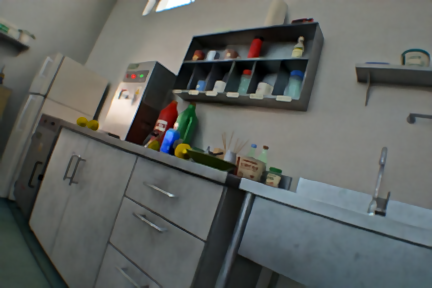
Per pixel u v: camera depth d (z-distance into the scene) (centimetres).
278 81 126.8
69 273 104.9
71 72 214.9
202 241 71.9
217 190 74.7
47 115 185.8
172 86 180.8
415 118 94.0
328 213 55.3
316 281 54.1
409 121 95.1
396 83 102.5
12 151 195.9
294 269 57.7
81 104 227.9
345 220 52.8
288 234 61.5
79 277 99.7
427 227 79.2
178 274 72.6
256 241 65.5
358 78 111.0
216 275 79.1
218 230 75.3
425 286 41.5
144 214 88.7
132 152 107.5
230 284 88.4
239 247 67.6
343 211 53.6
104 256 94.2
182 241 75.8
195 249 72.3
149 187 91.7
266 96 123.6
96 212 106.2
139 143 166.3
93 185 114.1
